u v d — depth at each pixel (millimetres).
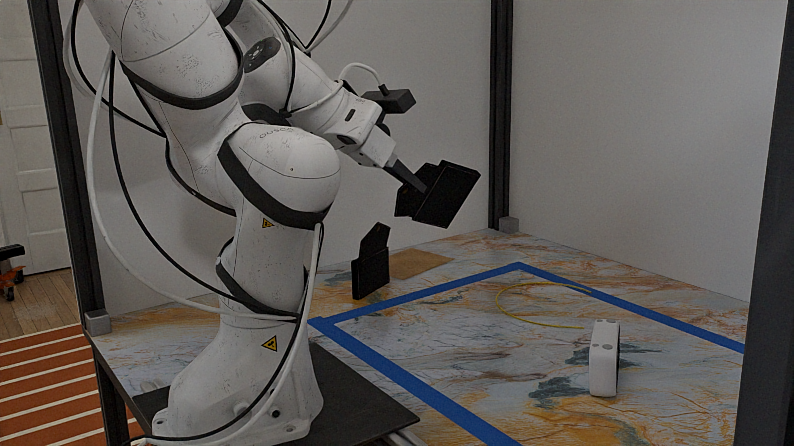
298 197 789
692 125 1404
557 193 1734
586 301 1399
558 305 1382
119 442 1413
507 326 1293
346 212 1645
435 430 970
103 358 1218
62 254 4148
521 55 1752
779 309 211
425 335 1265
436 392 1069
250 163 799
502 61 1763
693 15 1363
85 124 1287
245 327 882
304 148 789
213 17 754
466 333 1269
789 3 194
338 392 1004
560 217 1740
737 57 1307
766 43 1260
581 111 1627
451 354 1190
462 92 1763
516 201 1860
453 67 1730
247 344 884
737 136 1333
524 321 1313
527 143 1789
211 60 744
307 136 803
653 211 1515
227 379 873
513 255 1684
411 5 1624
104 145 1313
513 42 1767
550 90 1694
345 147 1068
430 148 1744
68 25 796
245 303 847
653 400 1033
